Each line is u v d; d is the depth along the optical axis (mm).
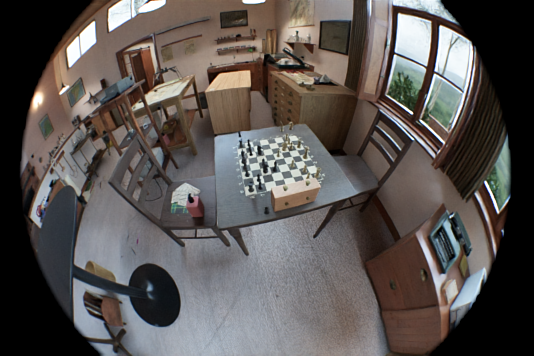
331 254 1161
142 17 1497
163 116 3107
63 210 236
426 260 407
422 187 830
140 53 3174
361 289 898
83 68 1380
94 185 1673
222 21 2463
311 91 1301
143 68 3729
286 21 2205
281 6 2069
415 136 835
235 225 639
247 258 1175
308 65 2143
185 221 919
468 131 286
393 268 680
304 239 1277
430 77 564
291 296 945
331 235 1282
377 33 681
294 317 818
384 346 391
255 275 1075
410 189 968
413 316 325
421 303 329
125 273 905
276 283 1027
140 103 1453
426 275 384
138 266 991
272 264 1138
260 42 3142
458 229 343
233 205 706
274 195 604
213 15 2267
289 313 846
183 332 654
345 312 784
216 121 2137
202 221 925
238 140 1038
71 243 169
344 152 1915
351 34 967
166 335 584
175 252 1166
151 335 527
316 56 1857
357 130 1577
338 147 1915
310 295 937
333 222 1369
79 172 1465
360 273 1001
